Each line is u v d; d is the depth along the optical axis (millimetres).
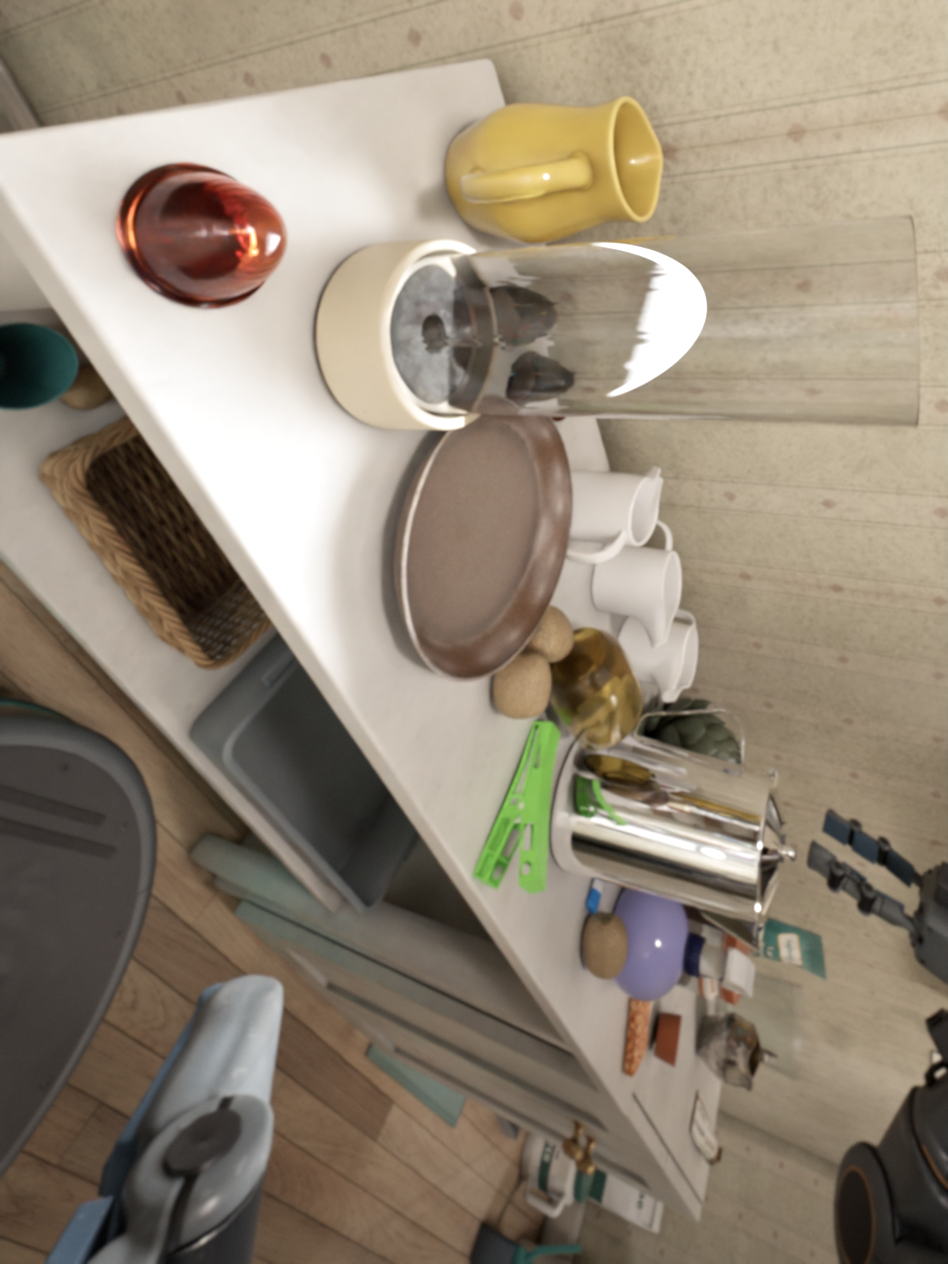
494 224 440
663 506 722
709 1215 1866
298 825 816
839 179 480
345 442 360
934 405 548
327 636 346
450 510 436
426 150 430
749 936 502
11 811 606
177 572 683
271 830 784
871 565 663
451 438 439
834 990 1251
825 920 1111
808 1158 1924
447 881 952
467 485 454
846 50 436
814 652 763
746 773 557
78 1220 66
